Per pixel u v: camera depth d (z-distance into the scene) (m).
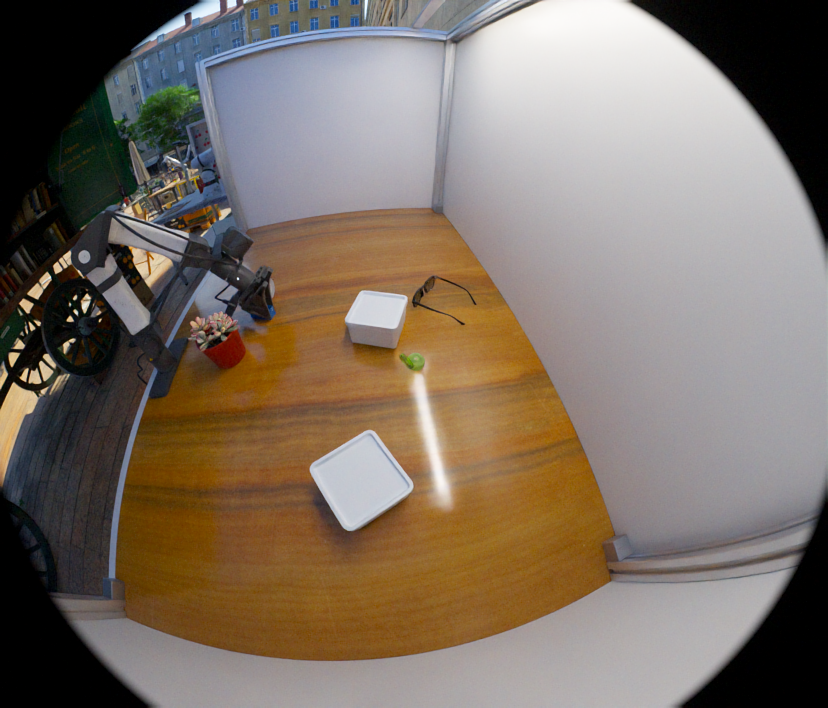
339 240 0.912
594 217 0.336
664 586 0.182
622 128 0.209
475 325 0.646
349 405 0.498
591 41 0.148
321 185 0.970
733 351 0.160
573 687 0.097
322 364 0.554
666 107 0.128
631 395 0.330
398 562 0.336
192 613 0.227
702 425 0.205
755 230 0.100
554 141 0.353
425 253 0.858
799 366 0.079
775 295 0.098
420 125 0.818
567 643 0.175
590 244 0.364
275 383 0.519
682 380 0.236
